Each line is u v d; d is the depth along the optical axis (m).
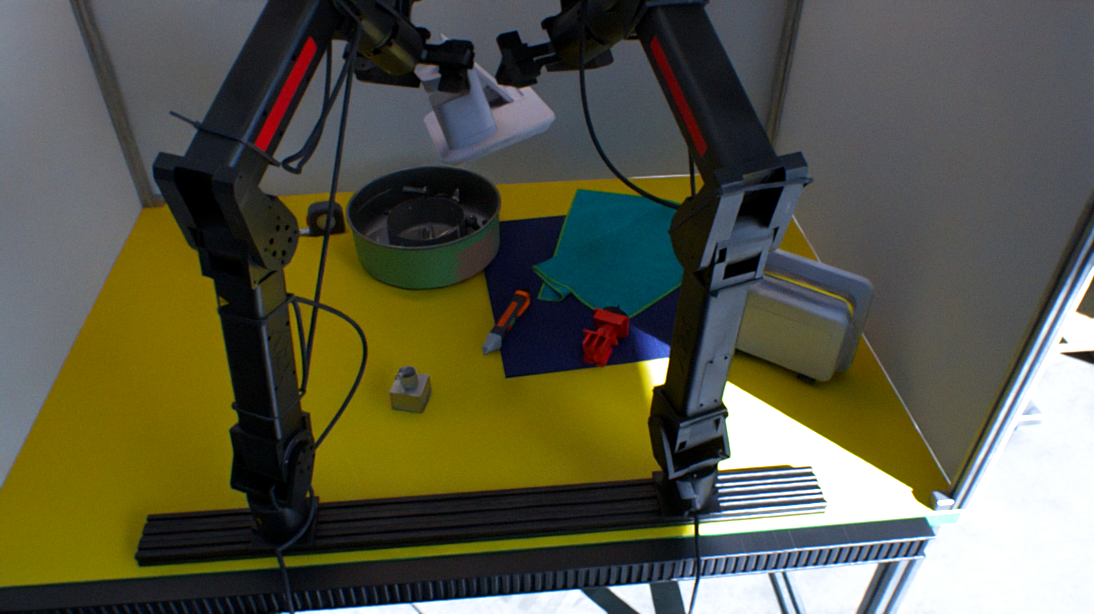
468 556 0.950
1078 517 1.921
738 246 0.730
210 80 1.395
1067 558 1.836
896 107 1.101
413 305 1.296
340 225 1.436
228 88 0.719
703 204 0.694
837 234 1.309
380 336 1.240
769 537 0.969
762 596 1.770
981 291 0.936
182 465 1.049
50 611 0.901
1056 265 0.809
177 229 1.461
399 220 1.424
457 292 1.321
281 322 0.809
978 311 0.944
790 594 1.541
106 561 0.939
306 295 1.316
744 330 1.170
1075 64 0.764
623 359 1.196
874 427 1.098
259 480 0.913
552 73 1.445
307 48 0.749
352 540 0.939
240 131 0.698
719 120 0.695
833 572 1.814
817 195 1.377
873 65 1.156
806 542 0.963
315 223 1.424
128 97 1.399
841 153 1.277
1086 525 1.904
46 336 1.151
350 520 0.964
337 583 0.923
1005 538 1.878
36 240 1.139
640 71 1.458
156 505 1.000
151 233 1.452
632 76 1.462
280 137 0.741
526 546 0.957
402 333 1.245
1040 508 1.942
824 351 1.112
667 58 0.727
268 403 0.829
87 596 0.908
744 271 0.761
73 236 1.247
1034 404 2.054
